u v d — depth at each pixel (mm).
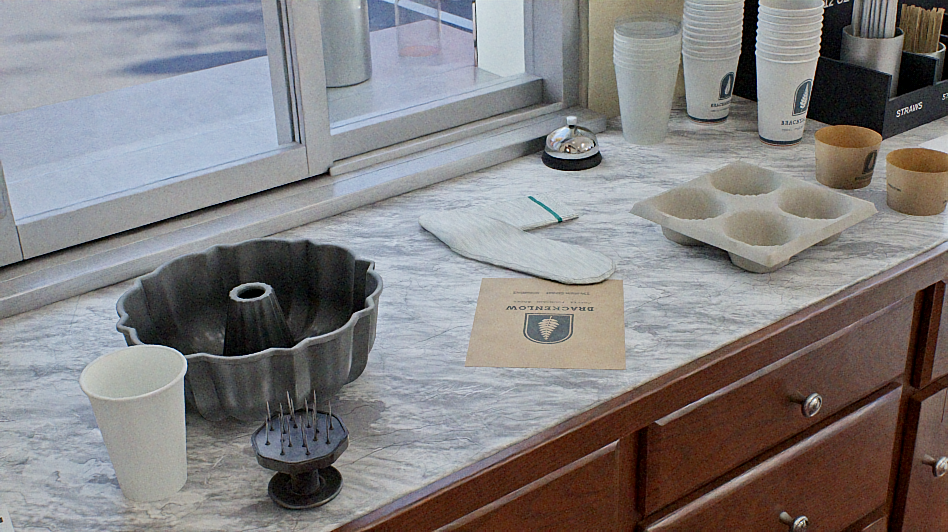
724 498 1385
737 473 1403
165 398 1010
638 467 1298
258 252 1309
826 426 1482
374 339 1214
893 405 1550
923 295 1539
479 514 1140
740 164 1586
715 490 1379
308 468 1000
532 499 1178
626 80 1737
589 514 1242
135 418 1003
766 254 1348
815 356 1397
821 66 1810
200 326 1295
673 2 1896
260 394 1107
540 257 1441
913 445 1626
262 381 1100
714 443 1334
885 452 1581
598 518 1253
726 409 1325
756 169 1576
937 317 1544
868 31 1785
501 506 1154
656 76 1719
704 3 1754
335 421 1050
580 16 1816
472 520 1135
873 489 1596
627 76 1732
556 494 1198
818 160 1619
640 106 1748
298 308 1316
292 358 1092
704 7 1757
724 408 1322
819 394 1380
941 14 1813
